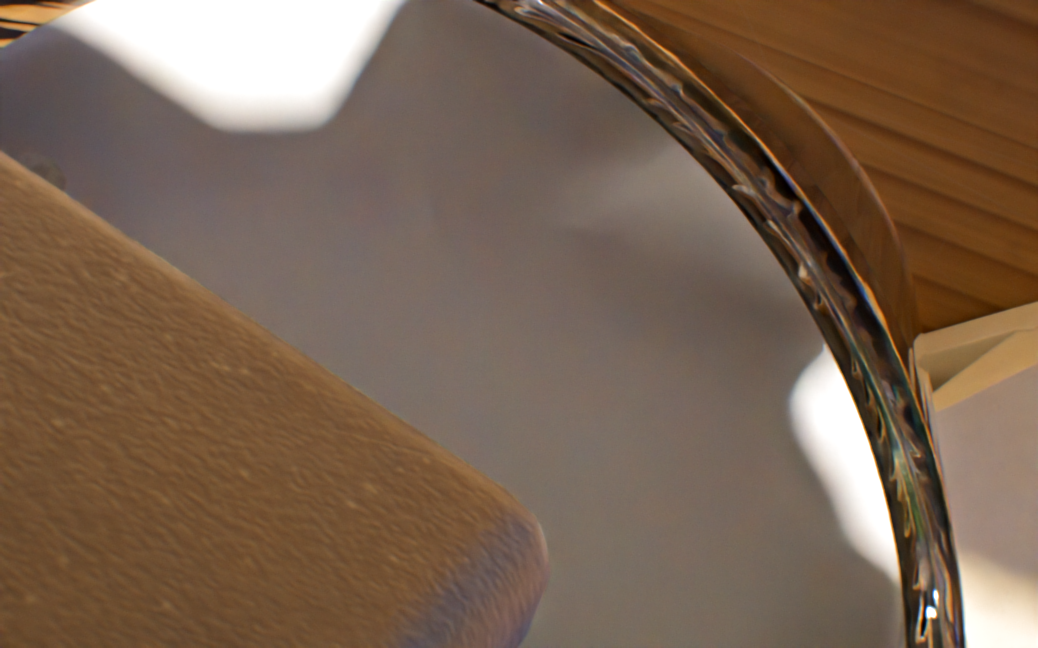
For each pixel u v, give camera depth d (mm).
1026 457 311
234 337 88
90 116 162
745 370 155
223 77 160
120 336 84
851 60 309
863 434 154
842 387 154
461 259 158
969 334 319
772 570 157
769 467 156
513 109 156
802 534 156
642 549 158
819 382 155
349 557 80
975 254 319
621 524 158
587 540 159
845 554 156
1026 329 315
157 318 86
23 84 163
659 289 156
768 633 157
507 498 88
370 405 89
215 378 85
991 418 308
